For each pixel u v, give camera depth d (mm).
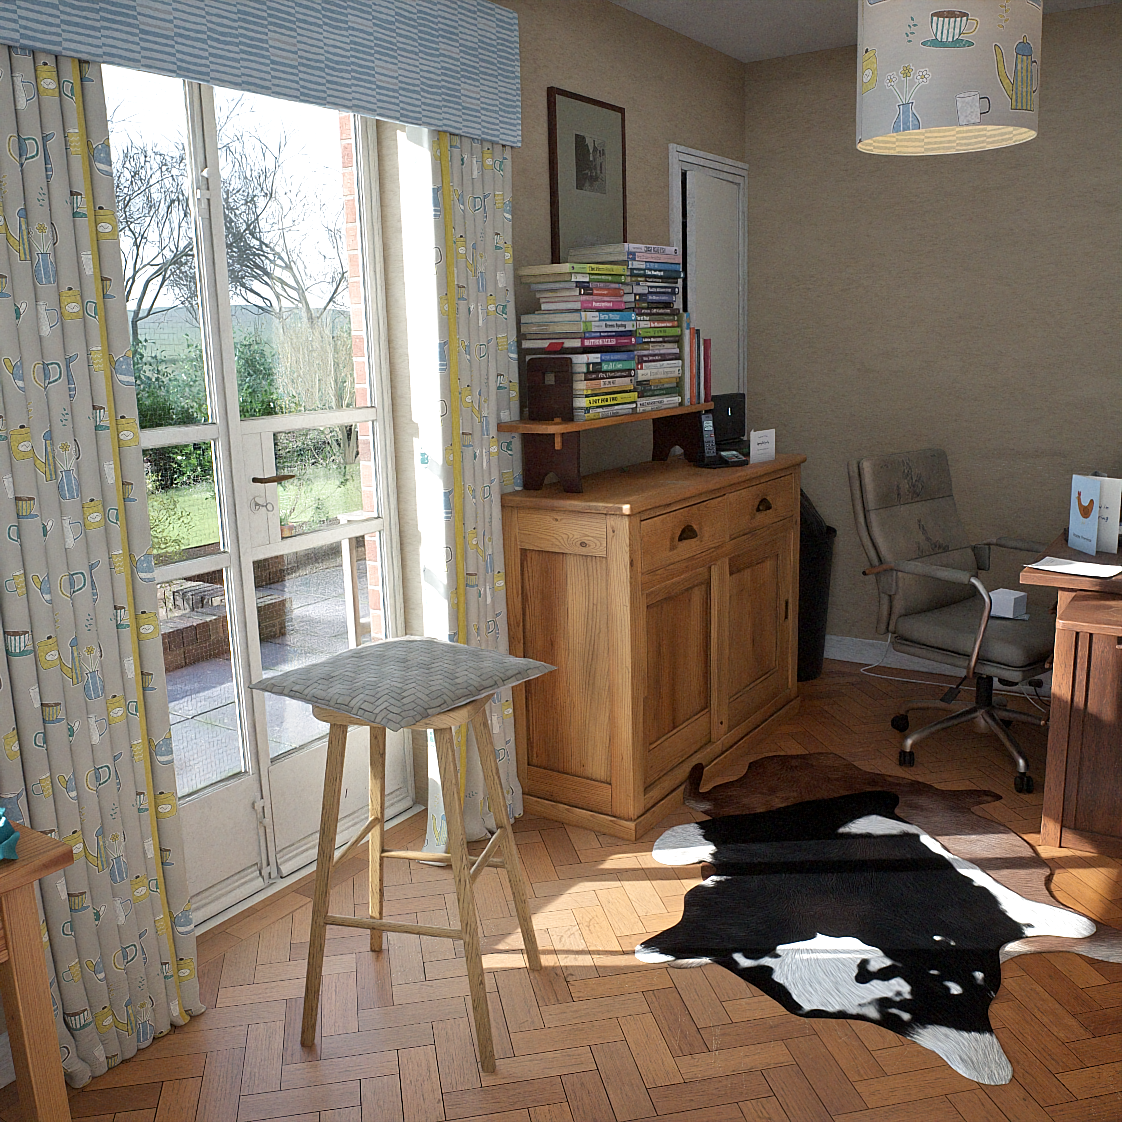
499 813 2314
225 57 2141
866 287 4297
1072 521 3092
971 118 2428
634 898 2734
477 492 2963
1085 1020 2180
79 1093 2054
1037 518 4098
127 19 1953
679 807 3253
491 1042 2093
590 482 3281
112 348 2025
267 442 2726
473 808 3041
